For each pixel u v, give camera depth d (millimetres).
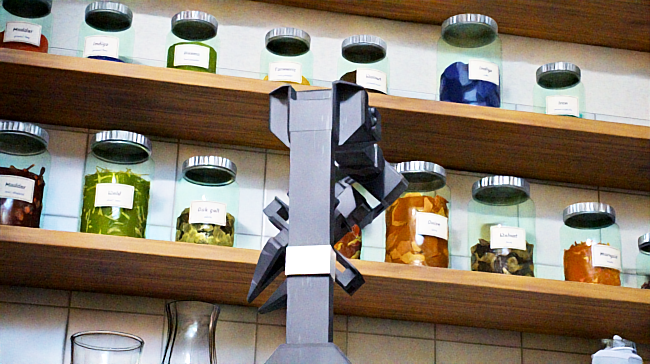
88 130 2390
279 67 2343
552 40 2651
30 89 2249
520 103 2586
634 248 2524
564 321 2346
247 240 2376
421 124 2325
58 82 2221
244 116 2319
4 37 2241
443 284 2185
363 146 1489
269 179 2425
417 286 2198
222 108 2292
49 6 2302
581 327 2375
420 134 2363
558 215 2516
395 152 2438
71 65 2181
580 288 2221
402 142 2397
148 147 2247
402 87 2547
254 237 2380
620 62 2664
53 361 2233
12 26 2245
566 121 2329
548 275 2468
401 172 2297
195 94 2246
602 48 2668
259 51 2514
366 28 2577
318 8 2561
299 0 2536
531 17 2567
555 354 2416
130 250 2090
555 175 2511
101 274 2192
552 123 2322
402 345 2364
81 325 2263
